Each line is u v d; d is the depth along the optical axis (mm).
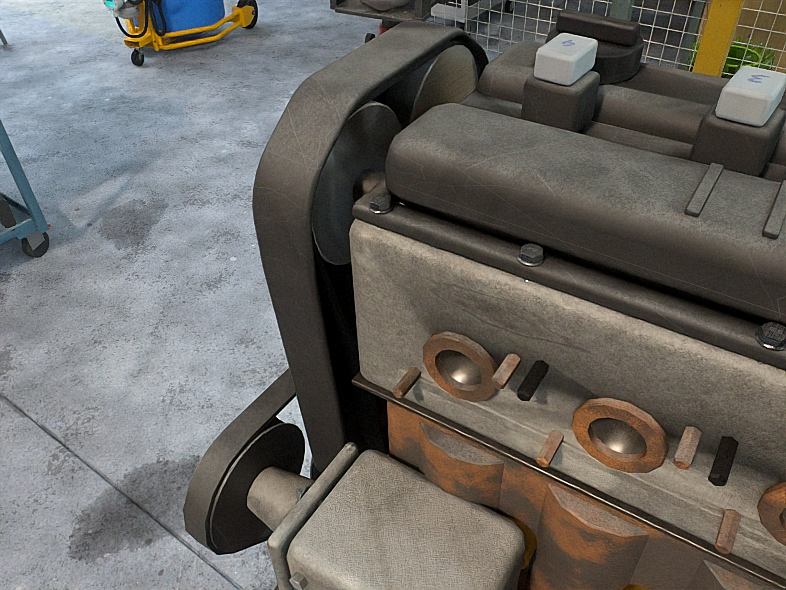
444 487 447
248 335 2026
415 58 400
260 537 545
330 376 447
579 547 401
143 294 2179
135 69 3565
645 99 366
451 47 445
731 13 2024
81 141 2972
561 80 340
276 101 3246
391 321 389
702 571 372
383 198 350
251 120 3099
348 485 452
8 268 2295
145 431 1762
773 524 313
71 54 3733
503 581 409
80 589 1448
